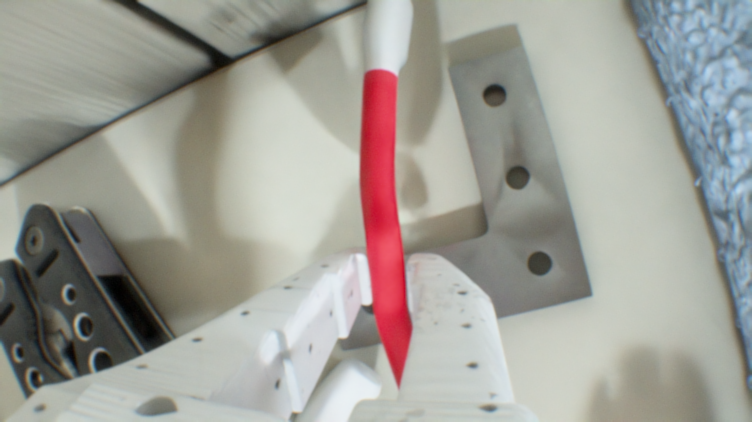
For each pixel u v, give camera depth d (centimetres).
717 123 9.5
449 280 9.6
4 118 14.1
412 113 13.9
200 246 15.3
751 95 8.8
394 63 11.1
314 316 9.5
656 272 12.0
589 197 12.6
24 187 17.5
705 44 9.5
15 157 16.7
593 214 12.5
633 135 12.4
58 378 13.8
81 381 6.8
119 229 16.2
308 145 14.6
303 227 14.5
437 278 9.7
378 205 10.5
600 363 12.2
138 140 16.2
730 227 9.8
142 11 12.7
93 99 15.1
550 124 12.9
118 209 16.2
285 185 14.7
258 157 15.0
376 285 10.9
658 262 12.0
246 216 15.0
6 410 17.3
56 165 17.1
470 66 13.1
